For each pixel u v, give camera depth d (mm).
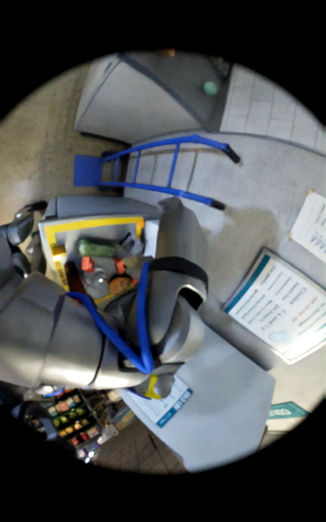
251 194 378
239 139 310
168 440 162
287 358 330
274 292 390
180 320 62
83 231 313
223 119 300
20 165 362
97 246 332
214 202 367
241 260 491
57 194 689
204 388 356
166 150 584
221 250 554
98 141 648
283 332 361
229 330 607
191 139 274
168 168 623
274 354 397
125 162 884
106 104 250
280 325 373
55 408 971
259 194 354
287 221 304
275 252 369
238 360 475
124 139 669
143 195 848
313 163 149
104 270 444
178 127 427
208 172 475
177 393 331
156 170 691
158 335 59
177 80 139
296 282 311
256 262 430
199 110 261
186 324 61
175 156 359
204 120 306
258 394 291
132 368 61
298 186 229
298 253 295
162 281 80
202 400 308
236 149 341
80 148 598
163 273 85
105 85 142
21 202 500
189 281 80
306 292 279
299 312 303
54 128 370
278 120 156
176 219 105
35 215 632
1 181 311
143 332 56
